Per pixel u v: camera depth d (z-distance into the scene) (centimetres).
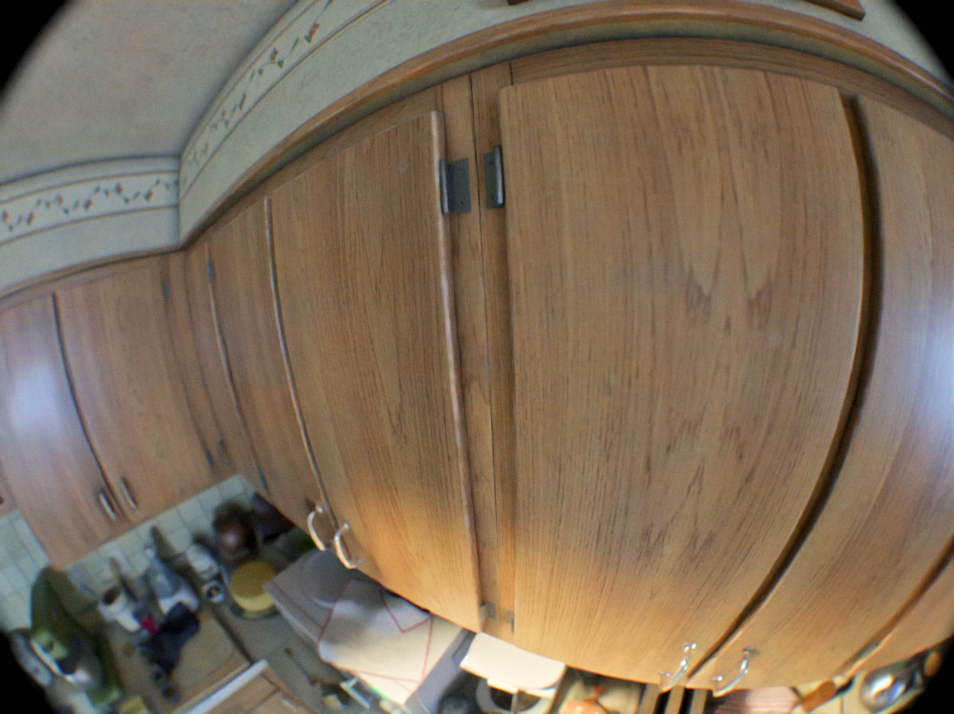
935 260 6.0
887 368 10.8
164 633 51.5
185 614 63.4
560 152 19.3
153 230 57.2
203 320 65.0
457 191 25.4
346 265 32.2
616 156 17.7
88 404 44.7
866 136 7.4
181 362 72.9
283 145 30.5
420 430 33.3
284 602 60.8
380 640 54.3
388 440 36.6
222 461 80.9
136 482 56.8
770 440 17.2
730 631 22.7
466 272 27.4
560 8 13.6
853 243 10.8
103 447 48.3
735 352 17.4
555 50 17.7
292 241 36.2
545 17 14.4
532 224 21.9
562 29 15.0
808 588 16.0
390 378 33.3
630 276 19.7
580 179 19.3
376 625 57.2
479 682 63.4
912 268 7.9
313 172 31.2
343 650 50.3
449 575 39.8
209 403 82.0
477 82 21.4
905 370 9.7
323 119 26.4
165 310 65.8
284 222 36.2
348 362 36.2
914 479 9.1
